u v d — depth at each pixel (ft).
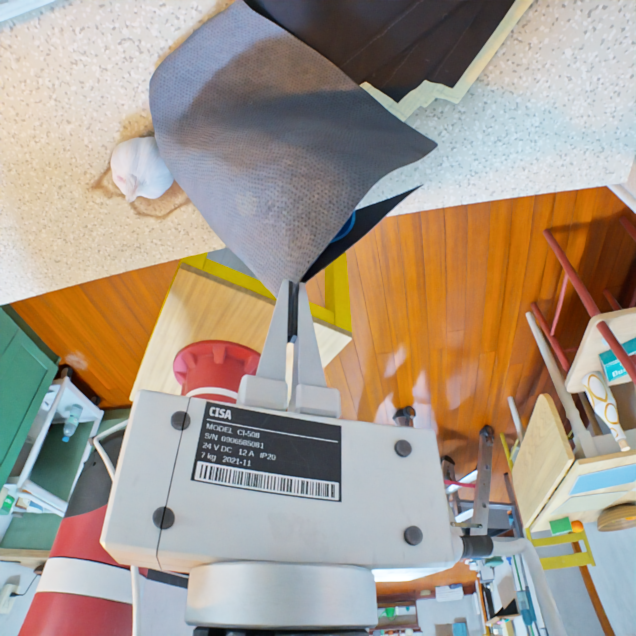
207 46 0.780
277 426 0.413
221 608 0.281
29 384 5.598
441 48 0.766
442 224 4.548
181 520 0.327
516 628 13.334
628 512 4.639
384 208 0.816
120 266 1.271
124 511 0.316
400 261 4.948
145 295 5.387
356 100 0.874
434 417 7.565
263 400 0.458
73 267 1.270
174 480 0.348
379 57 0.780
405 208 1.117
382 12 0.713
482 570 16.808
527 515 5.478
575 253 4.753
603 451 3.939
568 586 9.892
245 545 0.329
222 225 0.833
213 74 0.837
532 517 5.288
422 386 6.825
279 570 0.293
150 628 1.433
